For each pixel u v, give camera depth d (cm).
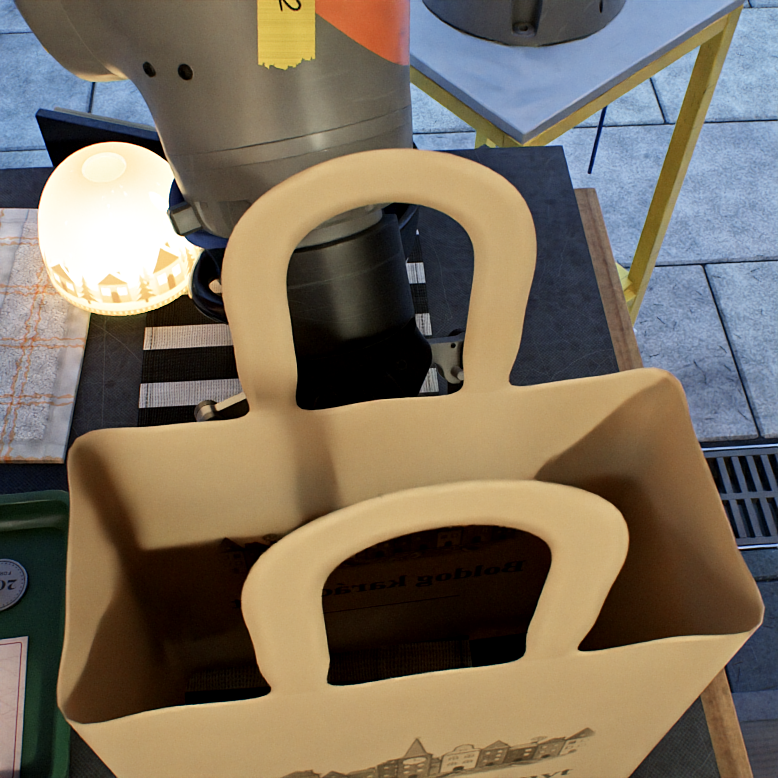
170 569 38.2
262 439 31.3
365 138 37.4
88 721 28.1
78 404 56.7
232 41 34.6
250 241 24.0
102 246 56.2
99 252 56.3
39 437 54.9
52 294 60.7
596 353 59.2
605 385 31.7
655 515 34.3
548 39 104.7
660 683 29.6
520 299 27.4
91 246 56.2
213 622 42.8
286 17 34.3
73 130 83.7
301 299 40.0
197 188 38.6
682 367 170.2
